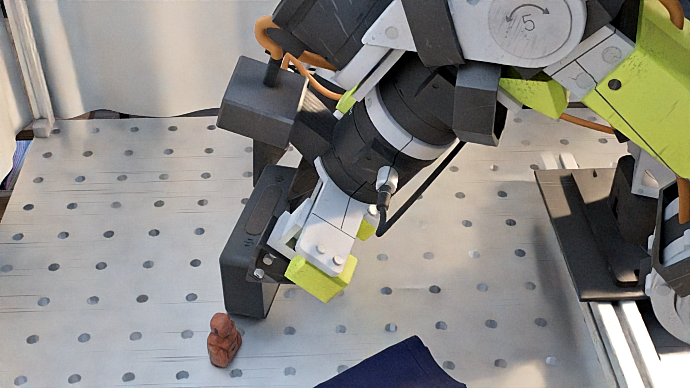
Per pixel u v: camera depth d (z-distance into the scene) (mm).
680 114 389
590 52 387
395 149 458
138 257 938
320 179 508
